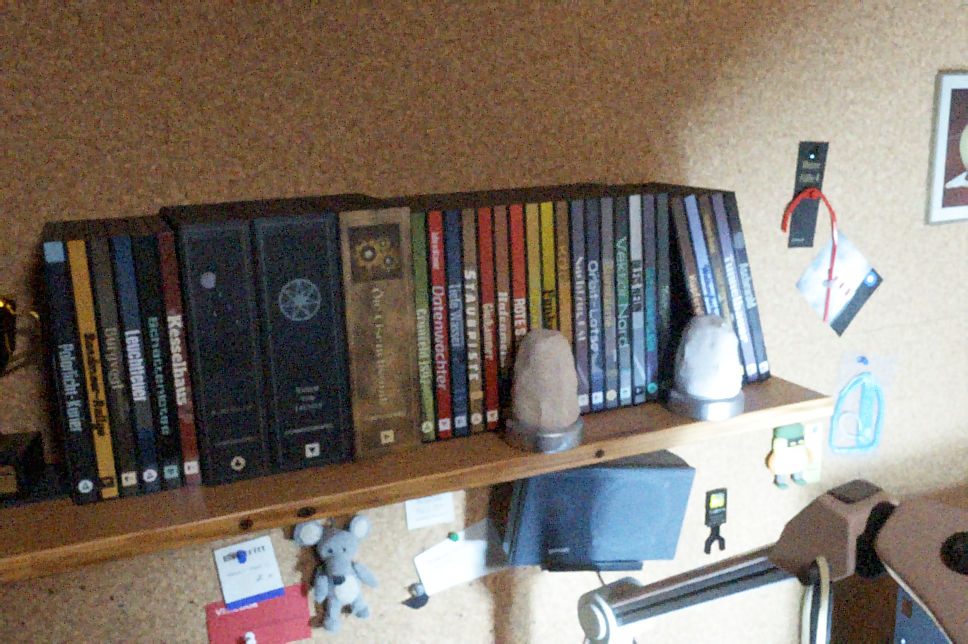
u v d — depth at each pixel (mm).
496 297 760
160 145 762
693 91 954
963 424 1221
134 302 648
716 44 953
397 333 724
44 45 714
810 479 1129
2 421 757
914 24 1052
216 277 660
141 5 735
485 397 774
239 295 669
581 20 888
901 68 1057
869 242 1091
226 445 688
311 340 698
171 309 660
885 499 597
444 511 935
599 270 793
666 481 898
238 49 771
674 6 925
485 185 883
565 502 871
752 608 1137
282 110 795
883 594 1227
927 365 1172
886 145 1072
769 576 644
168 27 746
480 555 962
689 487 910
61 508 660
